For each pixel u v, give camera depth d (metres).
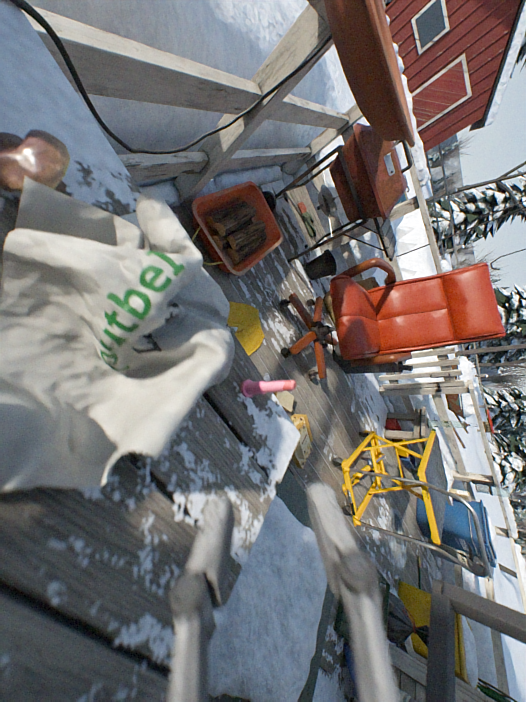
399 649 2.013
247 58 1.110
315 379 1.944
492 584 3.155
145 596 0.198
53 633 0.157
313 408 1.845
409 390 2.799
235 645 0.419
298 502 0.650
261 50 1.195
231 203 1.536
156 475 0.221
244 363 0.327
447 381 2.520
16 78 0.194
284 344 1.718
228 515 0.108
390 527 2.551
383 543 2.348
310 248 1.793
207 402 0.274
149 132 0.888
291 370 1.720
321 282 2.343
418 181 1.711
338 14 0.359
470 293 1.416
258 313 1.550
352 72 0.398
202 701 0.057
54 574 0.162
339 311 1.355
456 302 1.466
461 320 1.446
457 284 1.454
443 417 2.828
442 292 1.526
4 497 0.152
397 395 3.088
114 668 0.176
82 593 0.171
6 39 0.194
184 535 0.229
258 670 0.439
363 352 1.332
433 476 1.652
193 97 0.638
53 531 0.165
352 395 2.418
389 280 1.591
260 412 0.332
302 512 0.655
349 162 1.399
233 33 0.986
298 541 0.588
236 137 0.930
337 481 1.920
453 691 0.289
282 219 2.000
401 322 1.561
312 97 1.824
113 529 0.190
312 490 0.111
